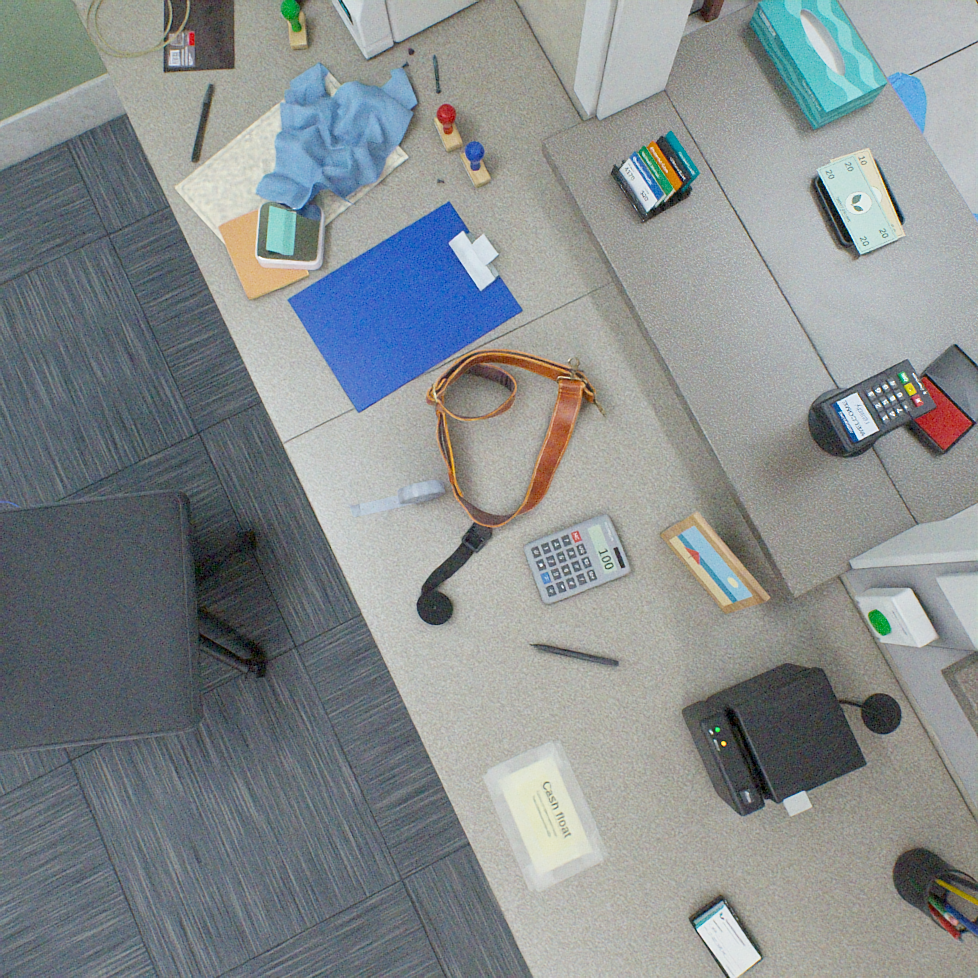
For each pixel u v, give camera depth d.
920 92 2.197
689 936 1.208
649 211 1.313
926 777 1.237
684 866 1.223
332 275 1.362
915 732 1.247
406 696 1.264
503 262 1.366
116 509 1.594
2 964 1.904
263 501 2.058
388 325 1.348
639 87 1.296
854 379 1.269
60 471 2.075
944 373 1.265
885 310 1.284
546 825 1.232
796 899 1.214
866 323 1.282
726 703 1.162
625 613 1.279
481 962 1.893
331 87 1.413
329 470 1.318
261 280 1.352
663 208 1.314
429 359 1.339
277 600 2.021
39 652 1.552
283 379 1.341
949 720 1.159
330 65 1.423
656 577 1.286
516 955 1.894
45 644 1.555
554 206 1.380
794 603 1.278
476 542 1.291
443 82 1.416
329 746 1.968
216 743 1.972
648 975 1.201
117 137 2.209
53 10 1.854
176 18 1.440
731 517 1.299
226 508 2.056
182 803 1.953
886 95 1.338
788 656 1.266
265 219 1.343
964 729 1.128
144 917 1.916
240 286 1.365
